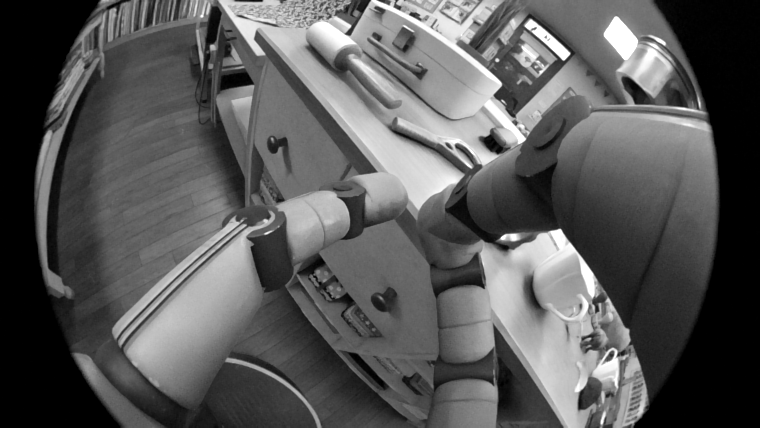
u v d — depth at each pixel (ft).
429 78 1.074
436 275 0.222
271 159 1.431
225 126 2.893
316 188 1.134
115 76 2.123
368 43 1.188
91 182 1.362
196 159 3.038
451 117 1.189
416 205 0.645
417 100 1.129
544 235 1.100
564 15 4.179
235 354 1.719
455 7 9.382
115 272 1.333
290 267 0.188
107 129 1.838
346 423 1.963
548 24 6.414
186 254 2.274
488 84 1.019
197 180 2.890
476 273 0.201
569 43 6.177
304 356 2.401
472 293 0.192
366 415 2.154
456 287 0.205
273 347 2.277
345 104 0.766
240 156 2.788
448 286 0.212
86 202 1.192
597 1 1.604
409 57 1.082
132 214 1.906
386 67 1.199
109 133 1.872
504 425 0.973
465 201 0.175
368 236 0.980
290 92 1.009
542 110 9.219
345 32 2.104
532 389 0.493
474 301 0.187
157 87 3.057
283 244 0.172
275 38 0.866
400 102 0.774
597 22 2.524
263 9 1.836
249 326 2.279
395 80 1.163
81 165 1.167
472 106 1.226
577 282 0.518
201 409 0.803
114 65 2.090
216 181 3.086
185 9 4.406
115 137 1.982
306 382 2.174
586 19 3.000
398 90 1.086
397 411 2.349
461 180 0.207
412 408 1.948
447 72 0.996
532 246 0.923
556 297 0.591
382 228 0.899
